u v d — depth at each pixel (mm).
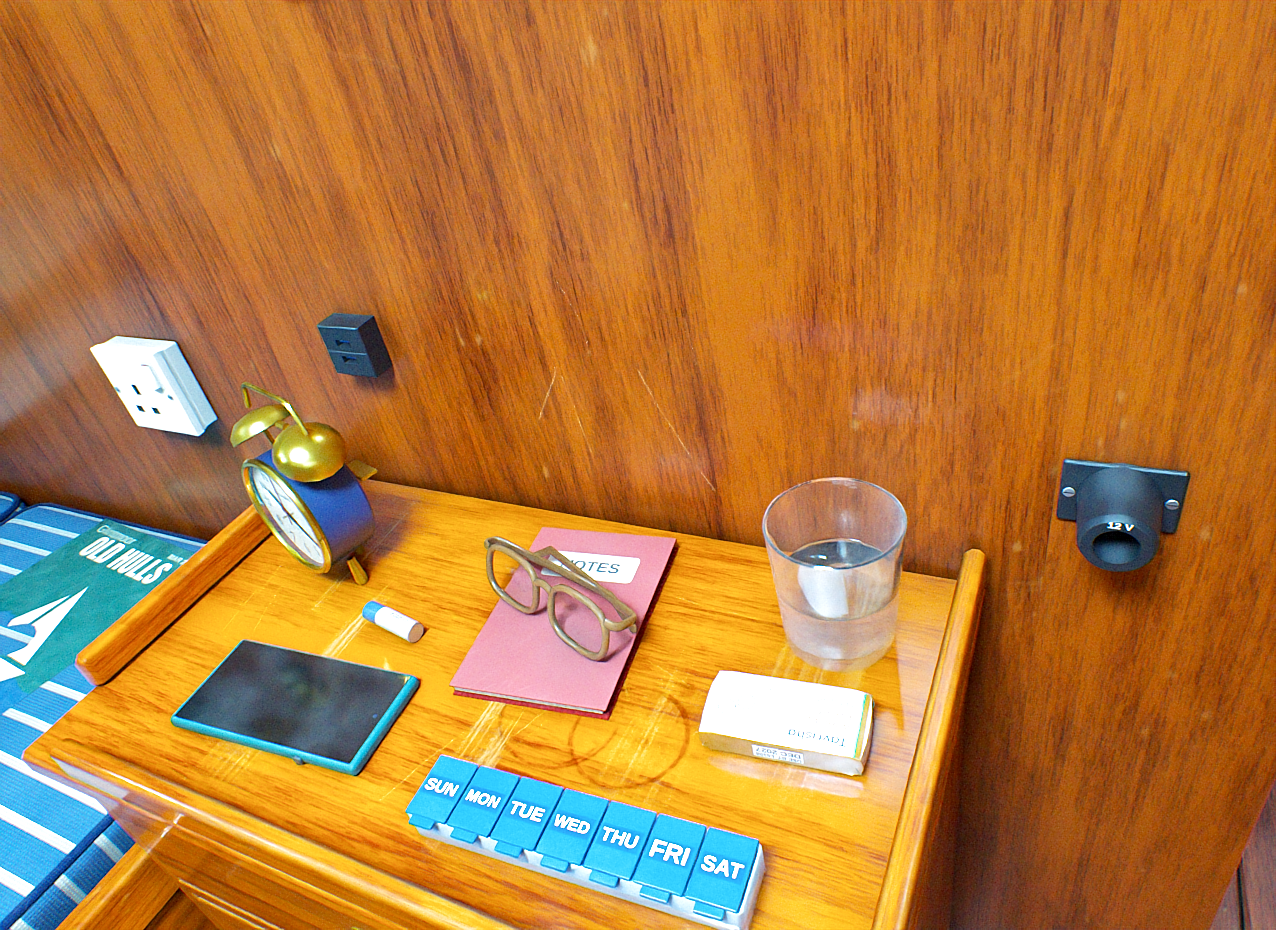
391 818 478
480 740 511
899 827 399
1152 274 400
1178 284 398
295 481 586
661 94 446
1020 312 437
